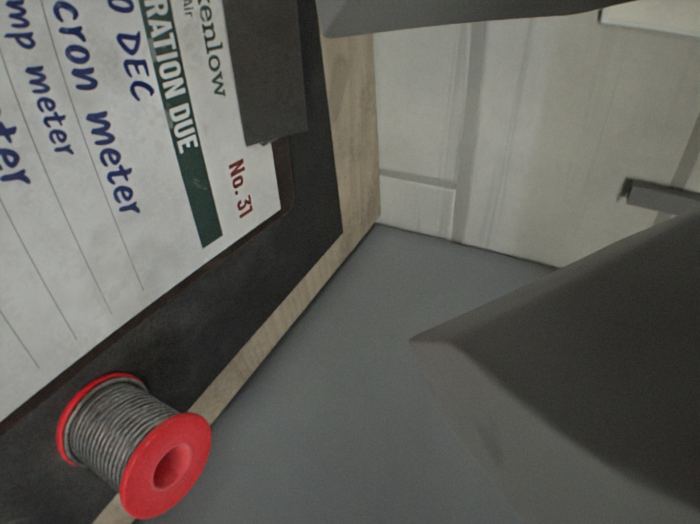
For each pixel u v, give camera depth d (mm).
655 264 50
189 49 213
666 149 335
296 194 349
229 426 348
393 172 494
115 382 225
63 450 206
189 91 221
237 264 306
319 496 300
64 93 163
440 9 57
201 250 263
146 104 201
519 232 461
